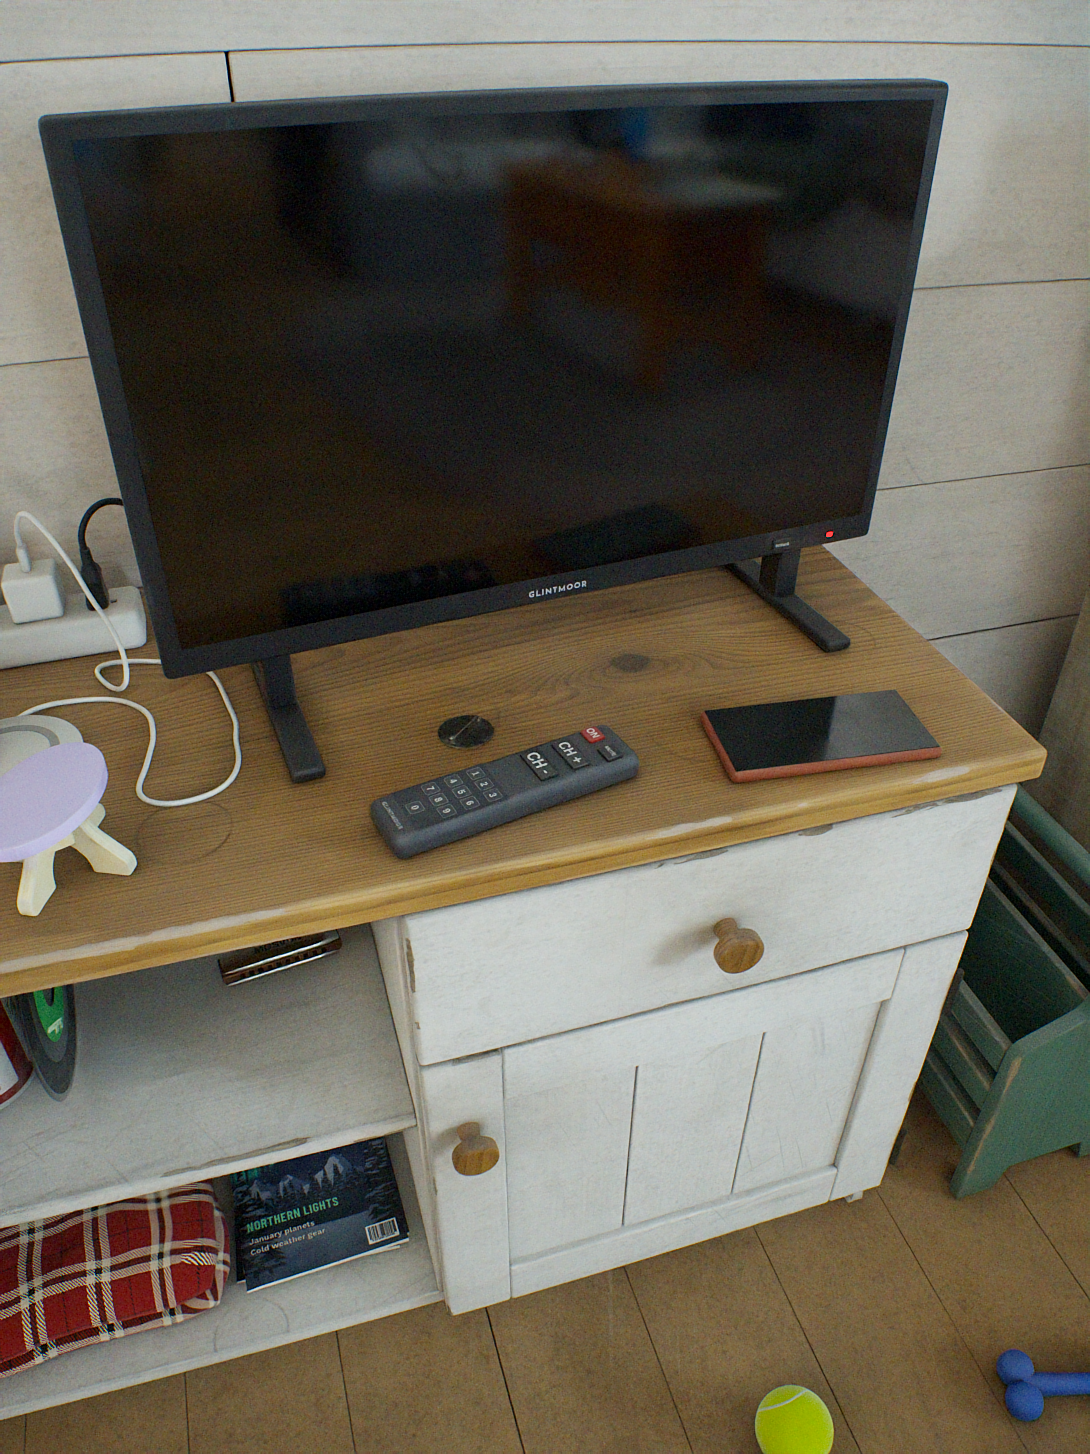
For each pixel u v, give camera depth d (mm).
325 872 634
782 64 825
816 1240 1065
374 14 728
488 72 770
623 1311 1008
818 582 922
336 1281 960
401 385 652
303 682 795
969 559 1176
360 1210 1002
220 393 612
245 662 715
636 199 645
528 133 599
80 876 630
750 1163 962
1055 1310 1005
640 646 837
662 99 618
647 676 804
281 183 564
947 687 794
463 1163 759
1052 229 975
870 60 842
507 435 699
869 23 826
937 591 1189
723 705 774
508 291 646
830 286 731
